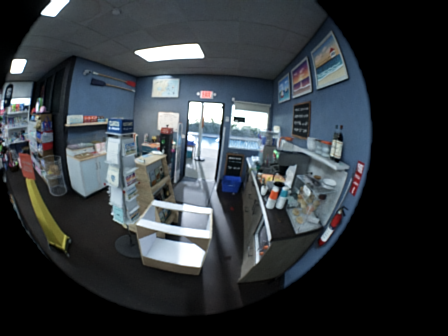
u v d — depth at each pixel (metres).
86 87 2.637
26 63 1.282
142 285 0.779
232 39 1.750
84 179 2.239
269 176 1.937
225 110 3.695
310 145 1.122
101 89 3.086
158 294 0.668
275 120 3.072
